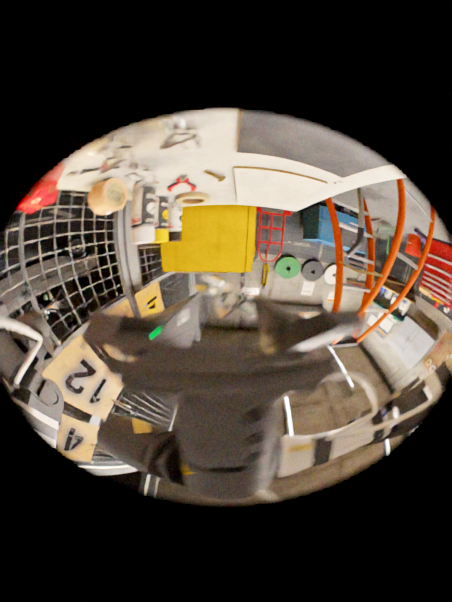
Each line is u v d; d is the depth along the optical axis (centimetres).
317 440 5.9
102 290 816.1
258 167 14.4
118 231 36.3
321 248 188.0
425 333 54.2
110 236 414.5
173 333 8.4
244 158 11.4
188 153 9.2
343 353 212.1
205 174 18.7
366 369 160.2
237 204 45.0
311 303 249.6
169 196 31.6
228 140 5.8
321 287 228.6
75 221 112.7
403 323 102.6
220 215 53.2
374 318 190.1
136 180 11.7
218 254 64.6
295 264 204.6
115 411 228.0
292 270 211.6
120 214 33.1
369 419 6.1
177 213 41.8
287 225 174.9
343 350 220.0
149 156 7.7
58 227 94.2
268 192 27.3
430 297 50.6
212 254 64.7
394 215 47.6
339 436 5.0
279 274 218.6
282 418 115.3
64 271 209.0
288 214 146.6
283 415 119.4
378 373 140.9
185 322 10.9
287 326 7.3
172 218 42.3
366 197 51.7
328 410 110.9
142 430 5.3
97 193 10.8
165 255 65.8
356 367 171.8
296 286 233.1
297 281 227.6
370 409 8.7
